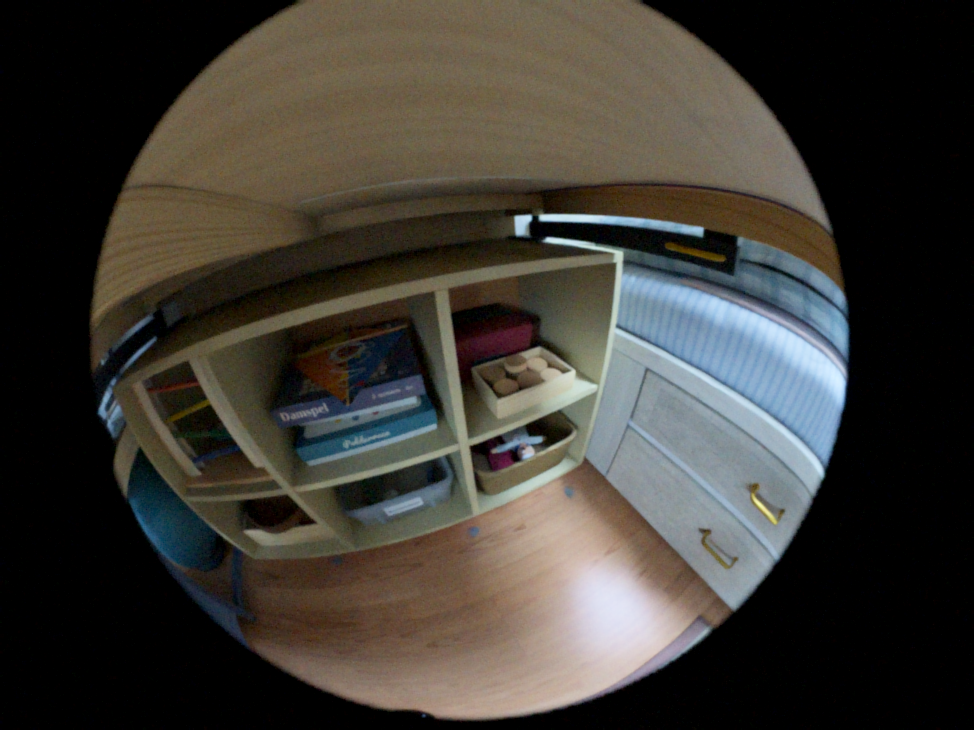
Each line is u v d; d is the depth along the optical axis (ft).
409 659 0.784
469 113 0.278
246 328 0.758
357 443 1.341
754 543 0.471
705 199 0.656
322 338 1.982
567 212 1.484
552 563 1.513
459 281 1.032
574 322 1.865
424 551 1.722
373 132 0.296
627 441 1.777
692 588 0.802
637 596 1.011
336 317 1.967
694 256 0.812
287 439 1.293
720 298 1.060
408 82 0.173
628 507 1.805
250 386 1.045
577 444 2.146
